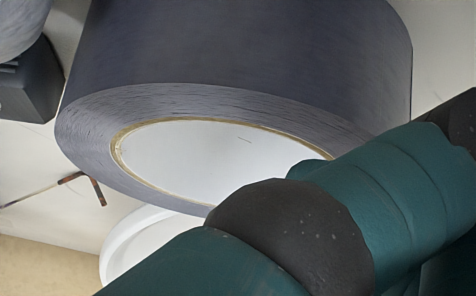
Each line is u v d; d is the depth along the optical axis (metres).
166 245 0.068
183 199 0.246
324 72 0.164
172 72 0.160
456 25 0.195
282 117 0.167
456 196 0.077
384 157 0.078
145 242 0.370
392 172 0.076
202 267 0.061
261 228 0.066
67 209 0.467
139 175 0.229
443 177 0.077
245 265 0.062
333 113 0.161
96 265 0.605
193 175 0.248
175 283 0.060
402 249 0.073
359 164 0.077
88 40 0.189
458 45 0.204
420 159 0.078
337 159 0.082
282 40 0.163
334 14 0.172
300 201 0.069
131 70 0.165
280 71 0.159
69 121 0.192
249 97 0.159
